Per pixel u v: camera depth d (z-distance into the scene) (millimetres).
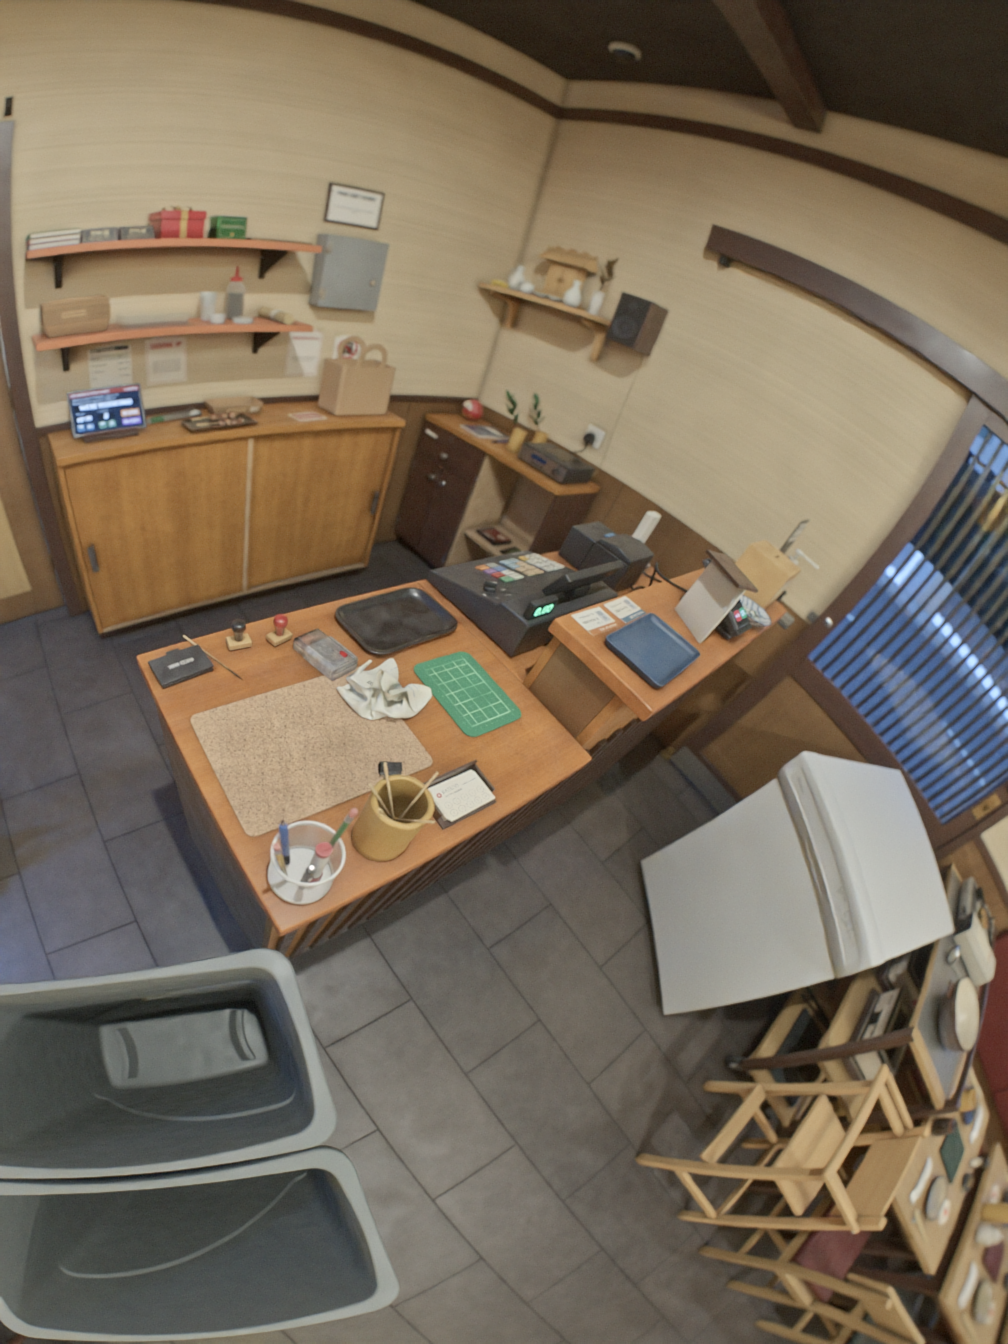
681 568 1698
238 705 767
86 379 1351
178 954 1303
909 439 709
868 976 910
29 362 1201
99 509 1529
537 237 1418
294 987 556
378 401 1755
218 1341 507
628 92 551
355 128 870
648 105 556
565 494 1782
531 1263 722
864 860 750
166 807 1602
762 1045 1043
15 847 1424
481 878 1568
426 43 515
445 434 2106
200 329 1215
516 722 821
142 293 1191
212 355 1495
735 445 1286
